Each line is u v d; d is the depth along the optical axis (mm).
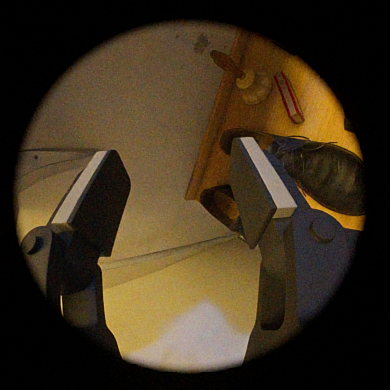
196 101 363
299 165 233
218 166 441
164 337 419
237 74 282
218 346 428
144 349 371
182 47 277
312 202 275
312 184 235
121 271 502
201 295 586
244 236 310
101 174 51
